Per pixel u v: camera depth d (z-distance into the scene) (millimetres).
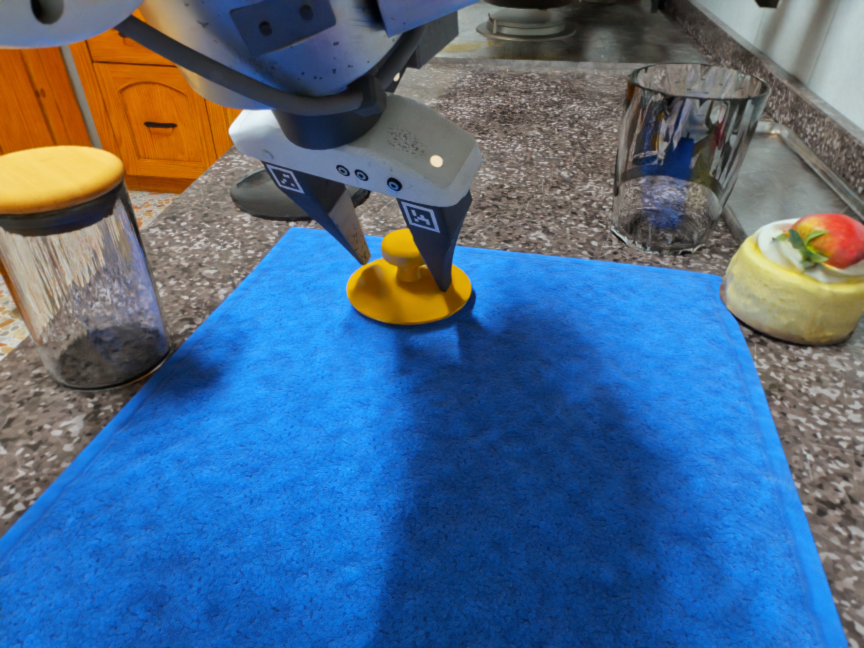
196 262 450
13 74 2098
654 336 375
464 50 944
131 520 267
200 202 530
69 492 279
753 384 341
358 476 287
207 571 248
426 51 305
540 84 830
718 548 259
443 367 350
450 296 390
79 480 285
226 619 233
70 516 269
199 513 270
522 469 291
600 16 1164
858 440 314
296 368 349
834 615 237
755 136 661
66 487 281
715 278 430
